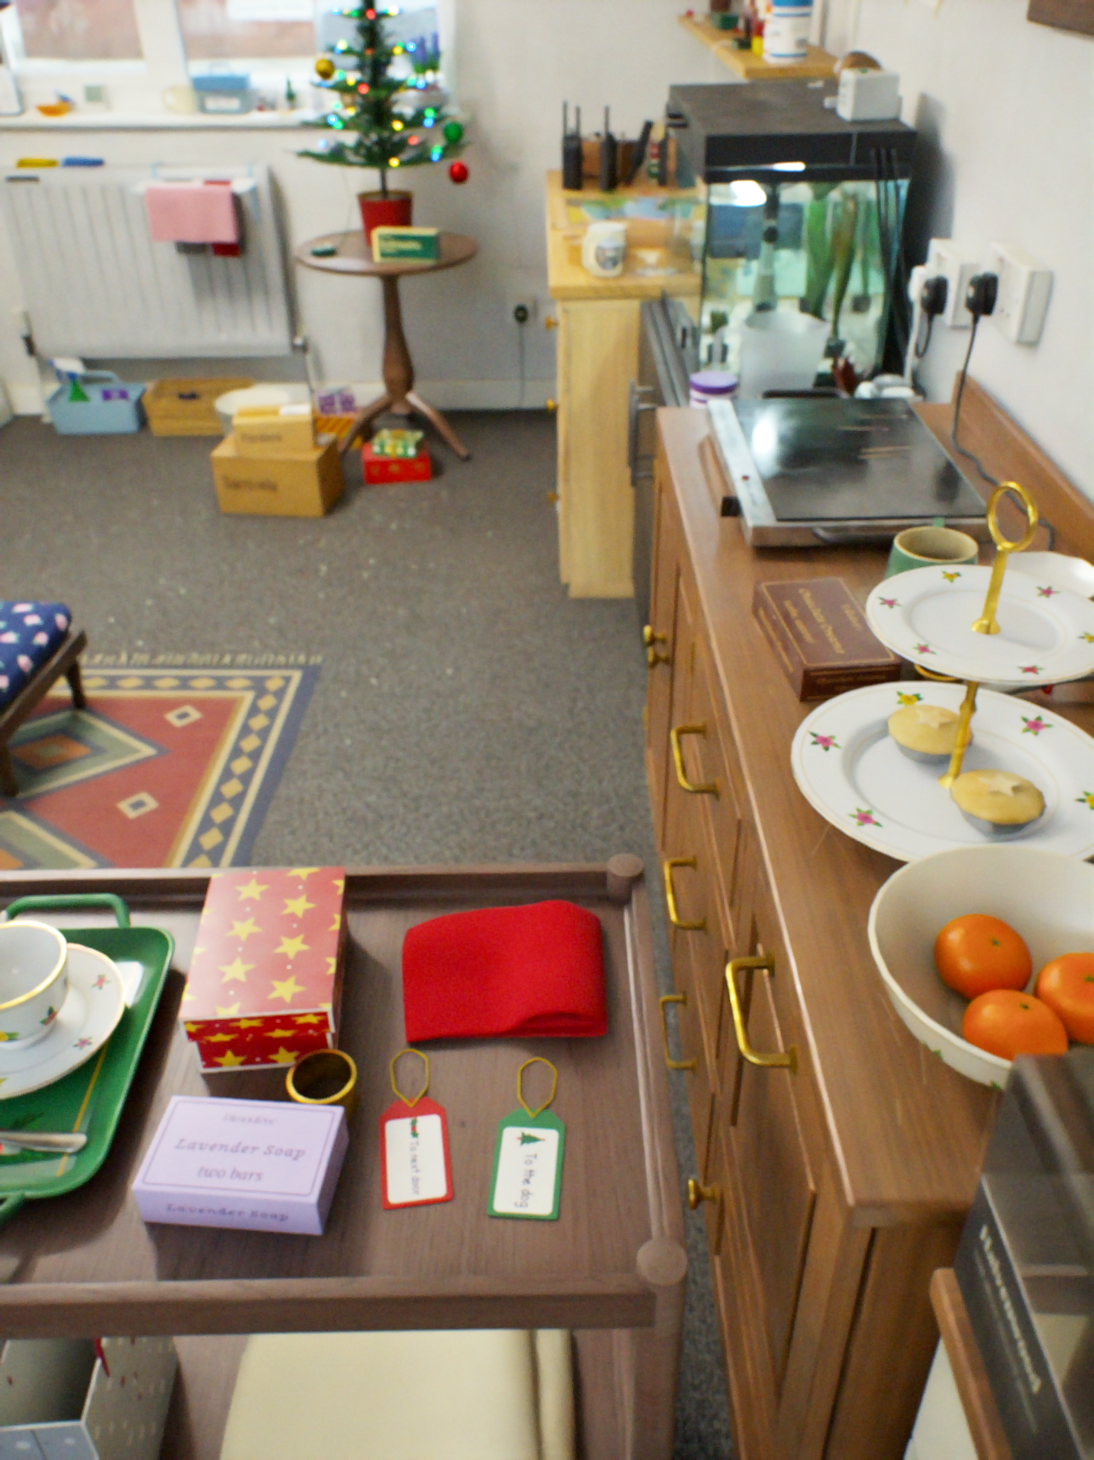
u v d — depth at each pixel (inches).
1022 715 39.16
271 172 143.05
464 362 157.15
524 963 35.57
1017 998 27.97
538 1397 47.14
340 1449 46.87
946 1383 25.66
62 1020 34.59
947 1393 25.61
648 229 108.46
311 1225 29.16
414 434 139.39
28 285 147.42
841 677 41.83
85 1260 28.96
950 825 35.31
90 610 114.77
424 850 84.69
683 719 57.78
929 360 74.89
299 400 159.27
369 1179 30.64
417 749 94.97
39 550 125.77
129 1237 29.44
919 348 76.85
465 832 86.29
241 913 35.42
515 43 137.09
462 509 133.21
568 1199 30.09
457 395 158.98
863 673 41.83
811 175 70.59
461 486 138.57
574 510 110.52
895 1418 31.02
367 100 128.26
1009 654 32.79
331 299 152.62
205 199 134.68
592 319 100.91
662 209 121.86
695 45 137.32
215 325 150.12
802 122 72.56
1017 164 60.94
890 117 72.27
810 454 57.36
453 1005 34.99
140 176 140.67
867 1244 27.26
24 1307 27.27
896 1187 26.25
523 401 159.48
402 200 132.13
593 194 130.04
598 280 100.12
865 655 42.19
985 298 60.58
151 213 135.38
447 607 114.41
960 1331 23.63
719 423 61.33
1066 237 55.32
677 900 60.82
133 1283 27.53
